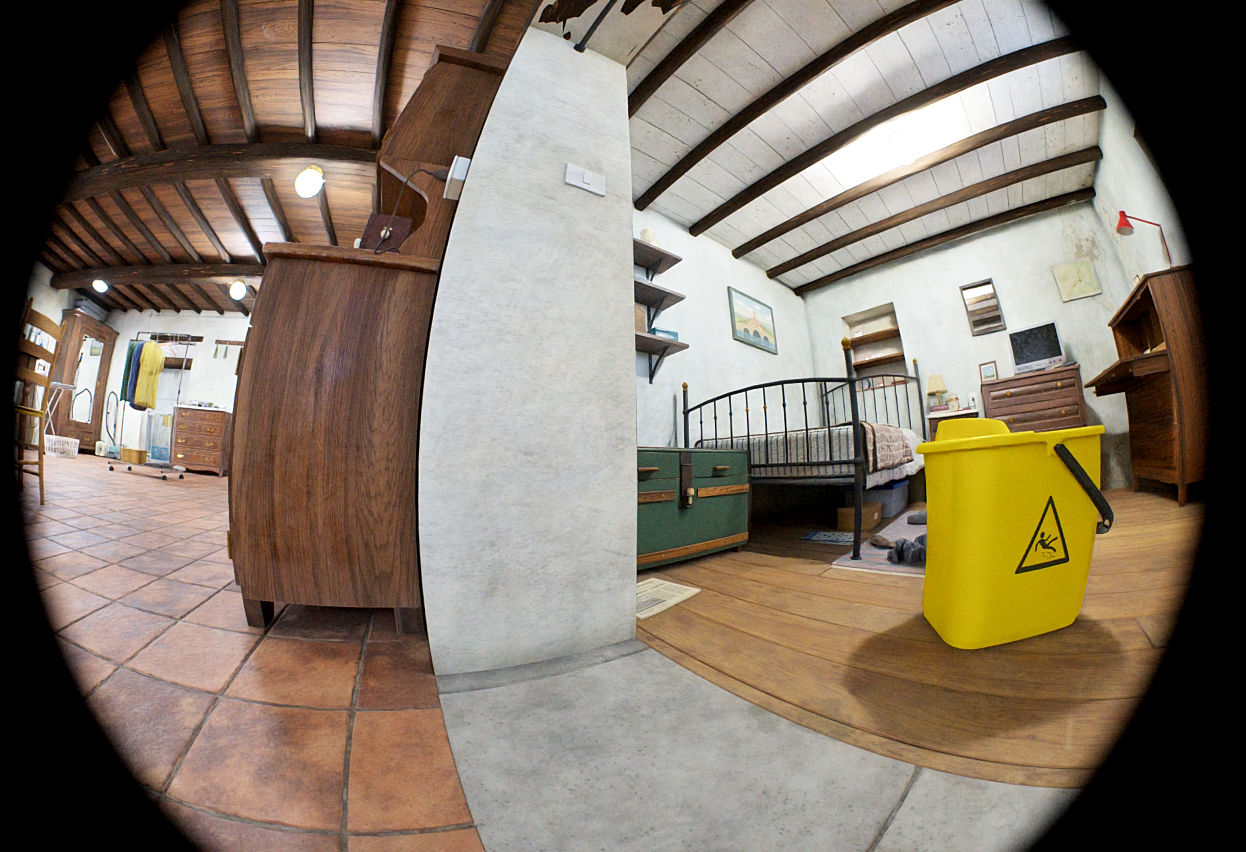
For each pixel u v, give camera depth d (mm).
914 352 2320
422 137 729
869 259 2485
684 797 242
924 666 367
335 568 553
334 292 608
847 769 222
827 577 975
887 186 1592
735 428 2409
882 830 110
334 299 609
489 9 775
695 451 1356
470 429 589
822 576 993
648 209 2244
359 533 597
